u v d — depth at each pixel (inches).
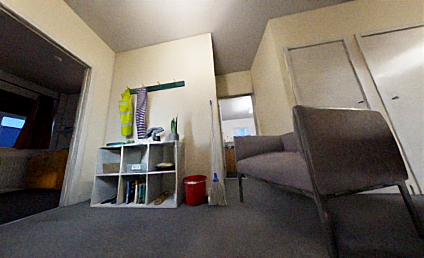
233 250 19.20
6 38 61.91
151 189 43.10
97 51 62.10
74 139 50.12
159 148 51.51
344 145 18.43
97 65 61.48
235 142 42.55
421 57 45.19
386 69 46.36
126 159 46.77
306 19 56.63
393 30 48.51
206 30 63.66
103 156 48.67
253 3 53.49
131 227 27.74
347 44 50.31
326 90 48.49
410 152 39.40
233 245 20.28
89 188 53.08
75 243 23.19
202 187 39.73
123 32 62.29
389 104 43.23
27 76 88.30
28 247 22.82
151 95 62.65
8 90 82.40
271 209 32.70
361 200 35.09
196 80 59.89
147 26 60.16
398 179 19.99
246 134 215.62
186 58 63.83
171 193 49.80
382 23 50.25
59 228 29.16
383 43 48.55
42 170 81.01
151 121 59.34
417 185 37.70
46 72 85.61
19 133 83.40
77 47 52.83
